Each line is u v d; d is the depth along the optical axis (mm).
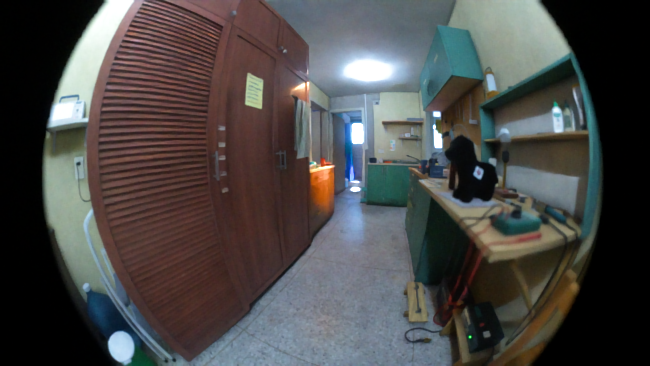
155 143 403
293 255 1423
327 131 3690
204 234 632
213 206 684
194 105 548
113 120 217
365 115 3494
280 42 1023
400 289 1030
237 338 590
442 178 974
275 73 1040
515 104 410
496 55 428
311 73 2458
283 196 1260
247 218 914
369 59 1941
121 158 273
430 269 1000
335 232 2143
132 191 323
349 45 1633
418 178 1401
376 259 1486
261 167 1024
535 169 322
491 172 386
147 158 376
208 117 623
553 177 198
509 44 269
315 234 2094
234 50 673
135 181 332
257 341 604
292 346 605
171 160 480
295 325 768
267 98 1014
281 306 925
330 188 2467
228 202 774
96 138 159
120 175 271
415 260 1126
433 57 1020
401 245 1692
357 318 817
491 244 185
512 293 300
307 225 1694
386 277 1202
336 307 930
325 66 2220
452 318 491
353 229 2214
